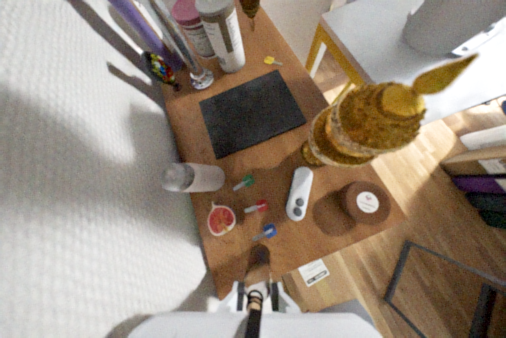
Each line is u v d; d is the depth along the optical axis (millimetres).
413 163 946
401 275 808
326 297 394
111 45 224
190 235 217
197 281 190
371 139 98
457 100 235
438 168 920
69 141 120
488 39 248
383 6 303
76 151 122
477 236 808
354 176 216
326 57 1239
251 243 210
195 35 255
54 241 89
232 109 260
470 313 732
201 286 193
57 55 138
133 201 153
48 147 105
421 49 262
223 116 258
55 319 78
